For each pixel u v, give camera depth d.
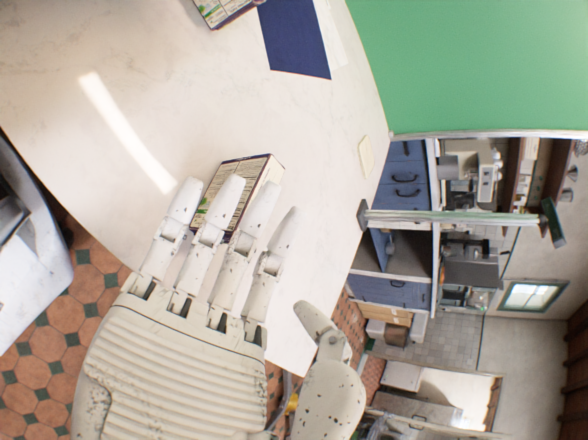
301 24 0.379
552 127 0.489
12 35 0.074
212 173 0.256
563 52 0.319
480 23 0.423
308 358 0.432
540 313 2.046
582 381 1.014
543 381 1.583
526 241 1.565
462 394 3.660
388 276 1.830
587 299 1.458
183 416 0.062
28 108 0.104
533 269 1.705
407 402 3.659
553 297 1.769
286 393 1.510
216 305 0.119
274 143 0.336
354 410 0.069
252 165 0.226
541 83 0.429
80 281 0.645
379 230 1.645
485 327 2.528
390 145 1.024
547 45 0.341
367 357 3.327
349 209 0.550
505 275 1.964
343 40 0.534
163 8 0.179
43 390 0.448
